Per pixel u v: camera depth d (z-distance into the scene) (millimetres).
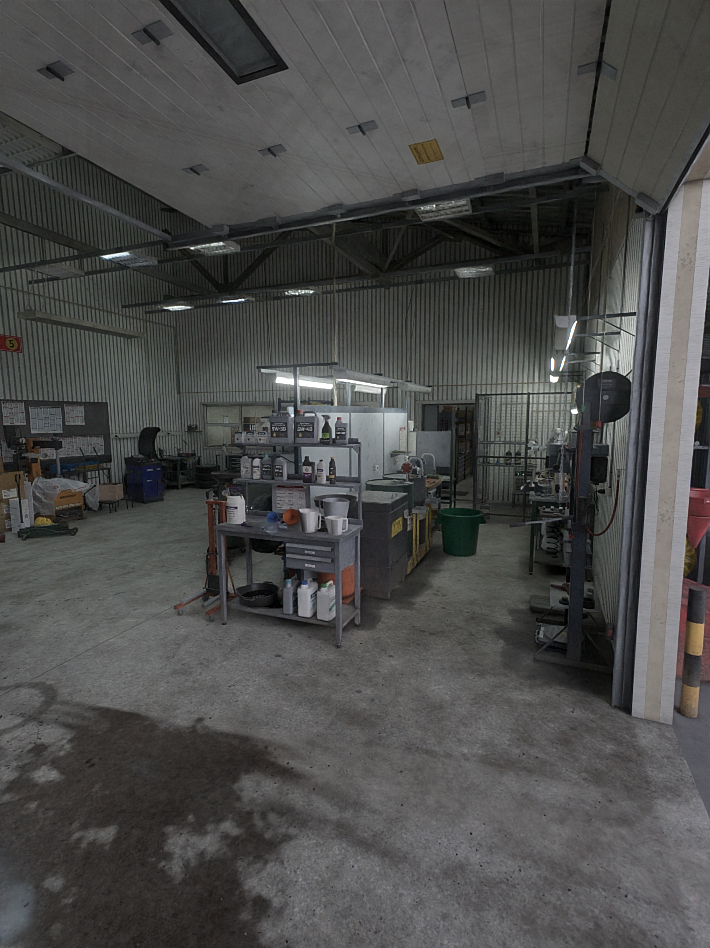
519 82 2025
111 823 2158
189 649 3726
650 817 2179
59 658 3613
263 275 11238
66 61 1906
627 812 2205
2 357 8543
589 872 1921
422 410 10170
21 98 2145
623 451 3603
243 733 2743
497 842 2049
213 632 4012
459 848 2021
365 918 1749
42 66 1936
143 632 4025
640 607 2806
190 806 2243
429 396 10058
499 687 3188
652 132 2057
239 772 2448
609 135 2295
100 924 1742
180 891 1852
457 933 1700
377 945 1663
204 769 2471
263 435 4087
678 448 2644
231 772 2449
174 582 5220
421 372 10065
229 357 11868
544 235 8677
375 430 6115
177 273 12173
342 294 10556
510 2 1644
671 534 2704
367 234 10187
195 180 2843
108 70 1954
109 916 1768
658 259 2649
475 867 1939
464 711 2933
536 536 6444
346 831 2102
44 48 1842
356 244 8358
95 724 2840
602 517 4696
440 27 1739
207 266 11818
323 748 2616
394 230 9958
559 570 5556
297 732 2747
